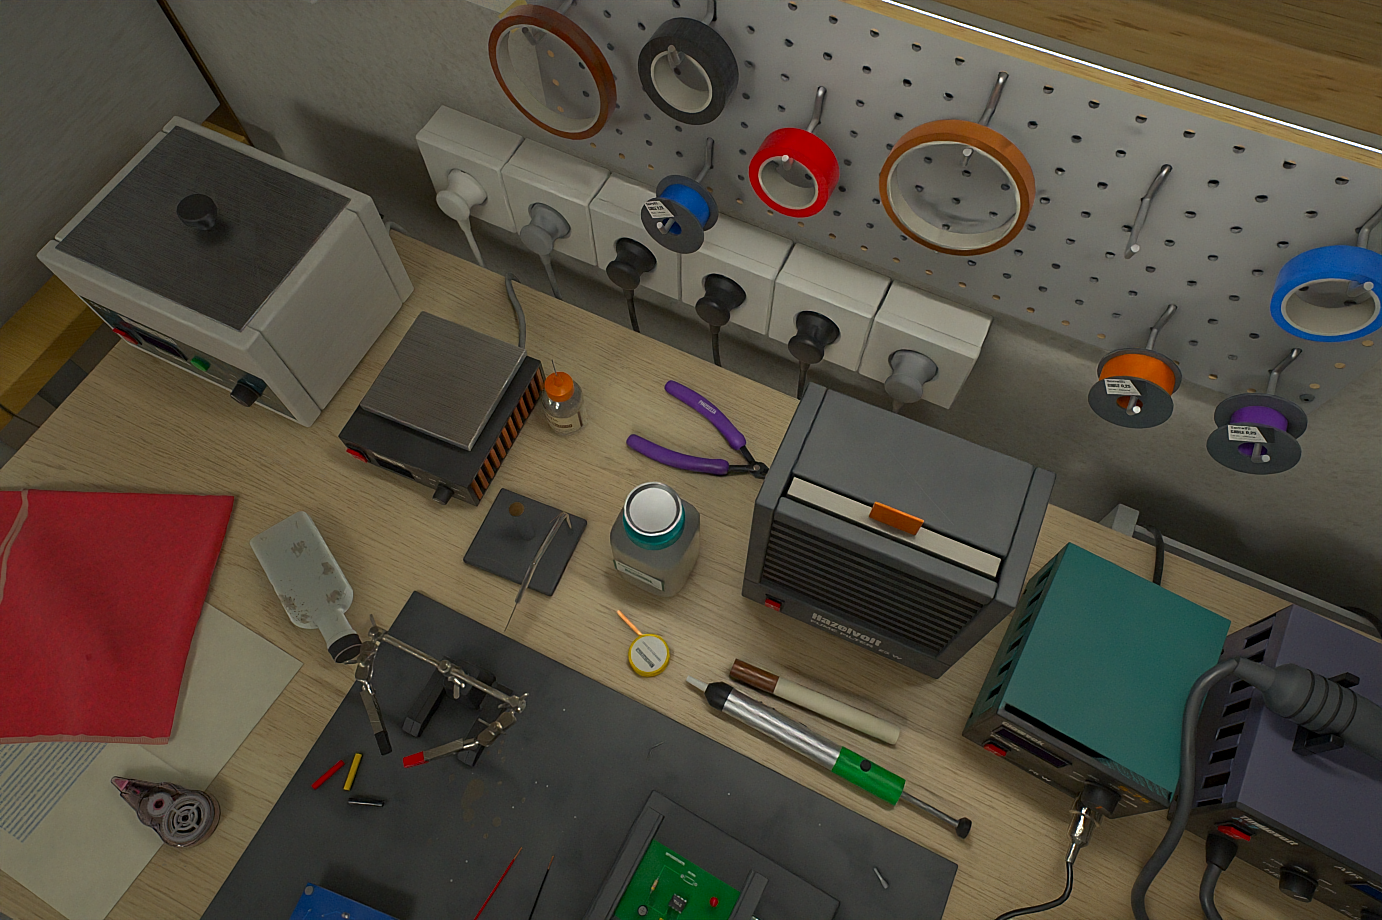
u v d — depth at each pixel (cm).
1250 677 59.0
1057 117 52.6
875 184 63.0
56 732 70.2
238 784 68.9
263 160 77.4
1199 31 25.3
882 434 59.0
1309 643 63.4
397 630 73.5
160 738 69.9
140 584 74.9
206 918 64.9
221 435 81.2
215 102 97.2
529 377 78.7
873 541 55.8
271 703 71.3
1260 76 25.6
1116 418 61.9
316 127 94.7
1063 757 61.8
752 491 79.0
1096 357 70.9
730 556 76.5
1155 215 55.2
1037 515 56.6
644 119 68.0
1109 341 65.6
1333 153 47.7
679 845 65.7
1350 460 68.3
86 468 79.9
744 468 79.0
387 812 67.8
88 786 68.8
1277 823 58.6
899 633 67.7
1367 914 62.0
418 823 67.4
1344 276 48.0
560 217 80.0
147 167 76.7
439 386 76.5
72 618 72.2
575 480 79.4
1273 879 66.4
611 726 70.3
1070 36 26.9
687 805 67.9
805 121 61.1
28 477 79.5
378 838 67.0
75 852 67.0
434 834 67.1
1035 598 74.3
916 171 60.4
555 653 73.0
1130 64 29.2
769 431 81.5
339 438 81.1
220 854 66.9
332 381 81.2
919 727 70.6
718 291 76.6
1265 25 24.9
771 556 65.0
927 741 70.2
